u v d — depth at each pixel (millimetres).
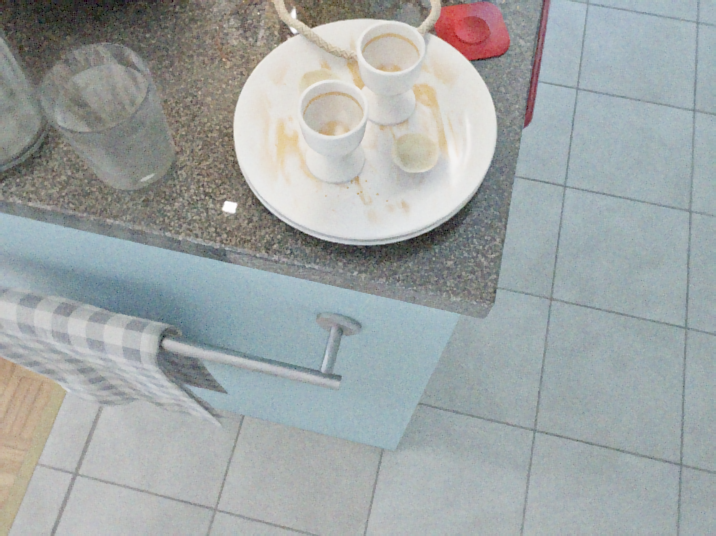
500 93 536
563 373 1378
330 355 567
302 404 1048
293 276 503
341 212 471
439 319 516
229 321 675
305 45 526
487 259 478
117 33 561
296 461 1308
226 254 493
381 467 1303
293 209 466
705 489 1287
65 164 510
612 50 1716
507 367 1383
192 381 831
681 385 1368
